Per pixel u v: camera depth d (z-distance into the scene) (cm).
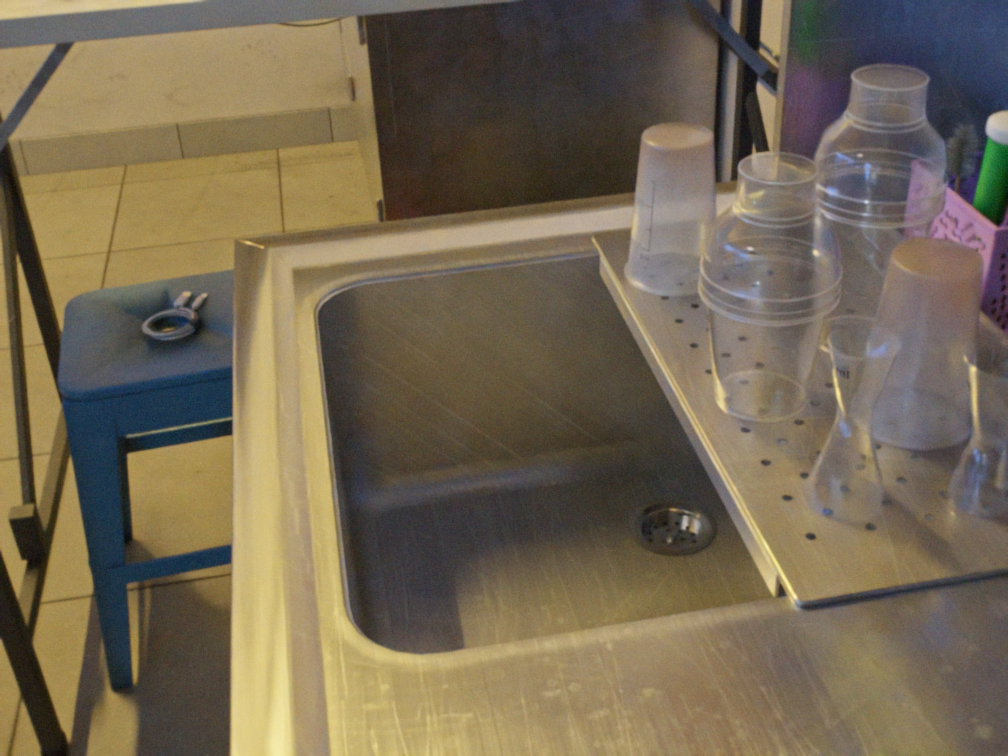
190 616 181.4
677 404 83.4
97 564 160.2
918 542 69.4
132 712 166.2
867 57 106.6
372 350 102.8
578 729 59.6
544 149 216.2
